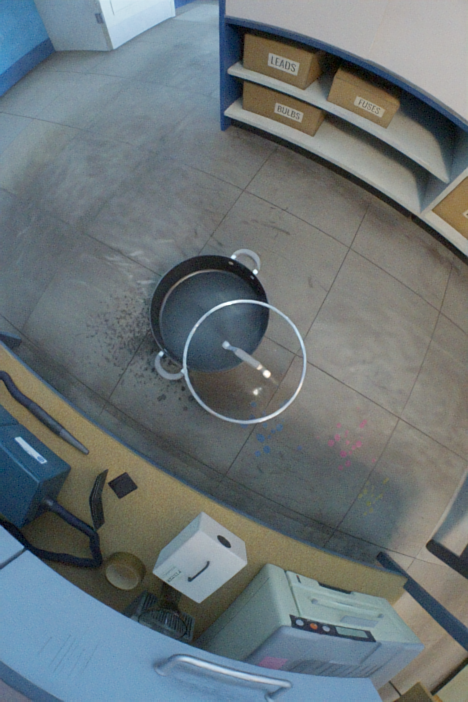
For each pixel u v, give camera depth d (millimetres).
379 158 857
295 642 315
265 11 443
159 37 1156
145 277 892
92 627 149
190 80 1058
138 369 846
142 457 634
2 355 650
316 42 478
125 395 833
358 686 142
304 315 872
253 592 500
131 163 968
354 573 559
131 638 158
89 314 873
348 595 503
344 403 830
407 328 866
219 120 1004
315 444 811
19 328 866
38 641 103
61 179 963
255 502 783
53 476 518
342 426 819
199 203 934
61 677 81
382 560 698
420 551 734
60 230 924
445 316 876
